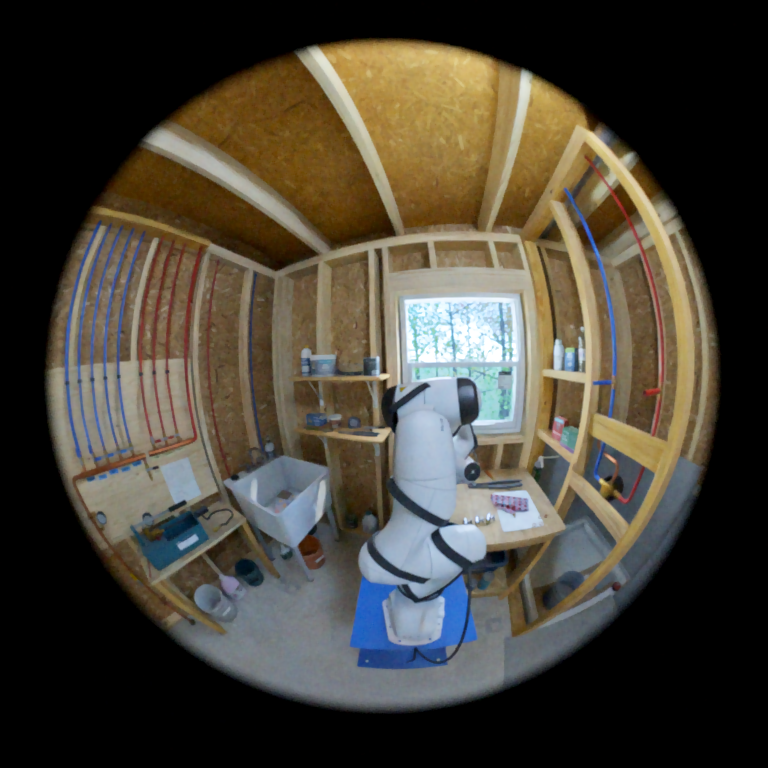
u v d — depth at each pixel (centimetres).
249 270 107.0
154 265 35.4
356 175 62.8
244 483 92.5
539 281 79.4
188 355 74.2
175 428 55.8
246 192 45.3
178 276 57.6
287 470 132.0
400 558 20.9
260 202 55.7
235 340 110.5
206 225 63.2
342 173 60.1
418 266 116.3
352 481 145.0
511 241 84.0
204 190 36.1
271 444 126.4
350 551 113.1
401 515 24.7
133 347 35.0
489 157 39.6
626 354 60.6
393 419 36.5
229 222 72.0
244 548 83.2
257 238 101.2
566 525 77.5
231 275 97.9
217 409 95.1
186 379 65.0
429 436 26.2
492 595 48.8
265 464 115.6
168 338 59.5
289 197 70.4
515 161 35.6
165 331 56.9
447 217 98.4
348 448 142.6
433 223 107.4
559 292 88.4
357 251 112.8
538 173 36.0
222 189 43.0
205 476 70.7
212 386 92.3
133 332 33.9
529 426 92.2
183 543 28.7
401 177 65.2
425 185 70.3
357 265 128.1
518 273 86.1
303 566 75.5
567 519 78.5
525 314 90.8
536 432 88.2
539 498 61.8
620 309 59.2
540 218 53.4
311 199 76.9
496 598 49.0
